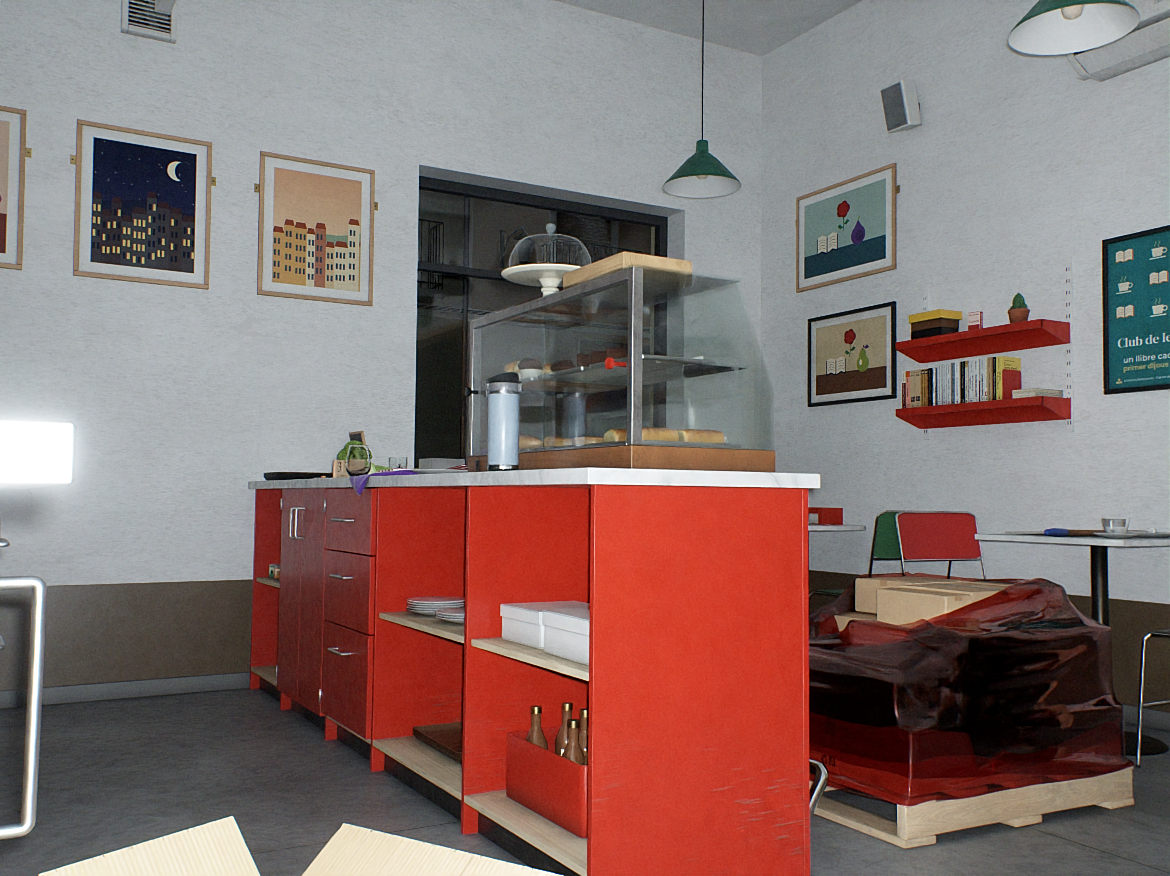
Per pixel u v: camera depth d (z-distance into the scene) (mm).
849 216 5759
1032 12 3099
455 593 3545
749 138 6403
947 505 5133
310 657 3951
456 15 5497
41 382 4499
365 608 3441
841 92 5868
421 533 3496
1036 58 4805
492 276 5723
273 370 4966
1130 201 4392
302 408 5024
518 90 5654
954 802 2786
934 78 5305
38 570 4466
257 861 2558
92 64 4649
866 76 5709
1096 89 4545
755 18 5972
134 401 4670
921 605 3075
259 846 2666
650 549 2310
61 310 4547
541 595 2900
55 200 4555
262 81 4999
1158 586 4232
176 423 4750
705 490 2388
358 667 3478
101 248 4621
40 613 1174
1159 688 4205
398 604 3448
